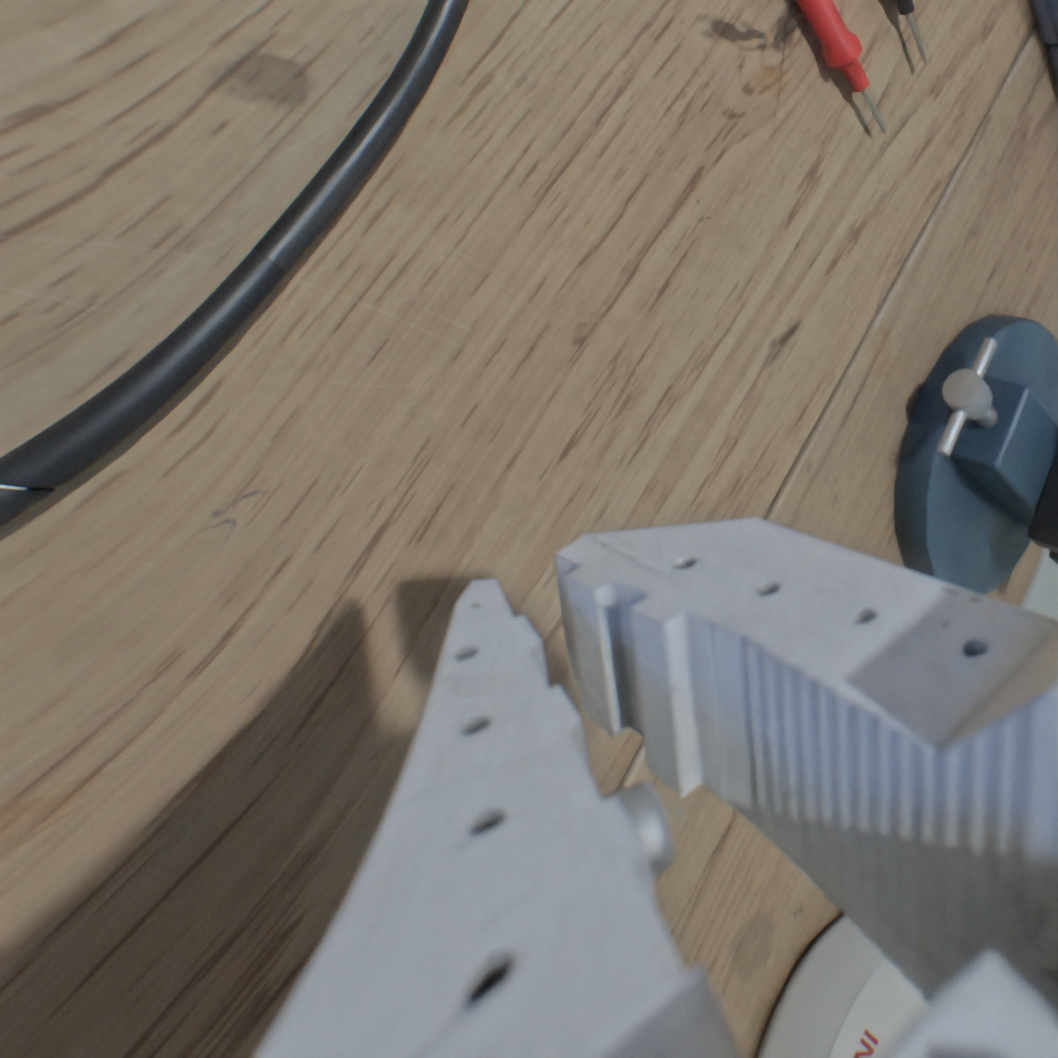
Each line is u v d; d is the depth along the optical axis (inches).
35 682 5.02
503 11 6.49
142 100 4.81
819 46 9.38
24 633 4.94
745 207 8.81
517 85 6.67
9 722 5.02
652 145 7.77
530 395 7.13
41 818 5.22
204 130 5.03
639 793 2.27
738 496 9.34
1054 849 1.98
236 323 4.94
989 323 12.91
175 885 5.71
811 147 9.49
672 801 9.12
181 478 5.19
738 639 2.75
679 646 2.89
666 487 8.49
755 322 9.16
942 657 2.57
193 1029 6.05
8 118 4.53
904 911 2.42
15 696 5.00
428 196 6.22
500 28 6.49
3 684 4.96
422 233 6.23
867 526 11.45
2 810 5.13
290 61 5.34
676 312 8.27
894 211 10.94
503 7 6.48
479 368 6.73
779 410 9.68
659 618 2.86
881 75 10.34
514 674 2.61
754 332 9.17
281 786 5.95
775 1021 10.98
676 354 8.35
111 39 4.70
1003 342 12.72
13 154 4.55
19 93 4.54
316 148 5.55
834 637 2.69
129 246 4.85
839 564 3.11
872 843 2.47
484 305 6.70
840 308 10.32
